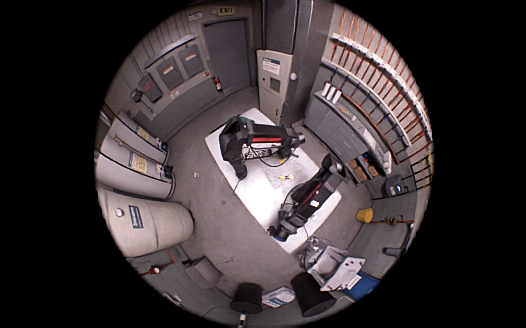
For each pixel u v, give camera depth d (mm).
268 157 681
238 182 621
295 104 1323
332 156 296
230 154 275
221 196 1392
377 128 734
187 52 712
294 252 1033
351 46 310
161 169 1098
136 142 740
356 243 822
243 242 1119
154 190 915
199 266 668
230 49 1260
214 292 468
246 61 1759
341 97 1052
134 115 683
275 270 898
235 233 1174
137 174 599
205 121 1997
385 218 604
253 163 670
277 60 822
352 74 597
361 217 1006
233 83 2131
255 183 619
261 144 720
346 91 913
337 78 887
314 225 501
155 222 494
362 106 830
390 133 578
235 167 419
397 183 529
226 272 844
